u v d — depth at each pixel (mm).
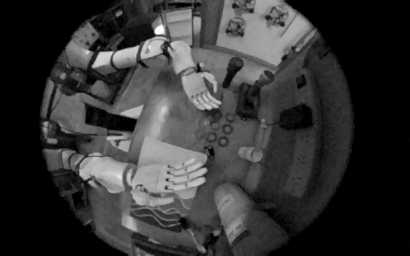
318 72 128
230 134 392
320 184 85
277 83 313
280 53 1140
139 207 325
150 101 411
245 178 363
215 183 356
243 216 153
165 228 306
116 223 954
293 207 115
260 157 288
